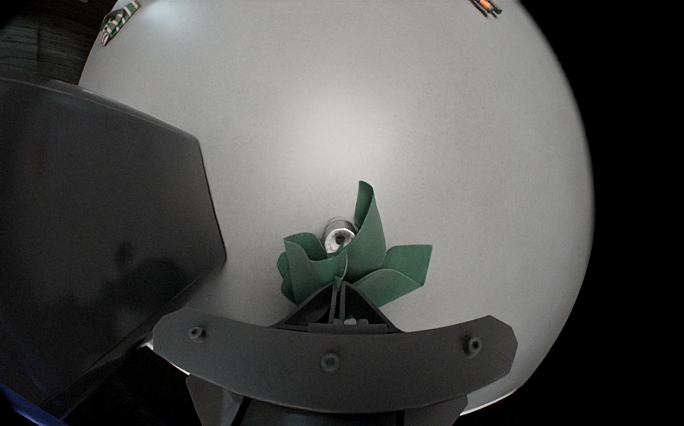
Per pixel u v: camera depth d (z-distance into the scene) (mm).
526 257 94
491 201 121
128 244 99
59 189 57
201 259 173
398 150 155
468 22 73
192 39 205
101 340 58
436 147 140
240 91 195
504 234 114
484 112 107
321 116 174
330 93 167
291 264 175
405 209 160
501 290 116
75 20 621
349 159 172
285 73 177
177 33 212
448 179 140
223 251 218
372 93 154
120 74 268
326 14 148
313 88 171
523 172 91
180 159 173
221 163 214
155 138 140
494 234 121
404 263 164
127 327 78
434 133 139
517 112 79
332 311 72
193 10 197
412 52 127
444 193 144
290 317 83
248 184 207
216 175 218
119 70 269
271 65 180
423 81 132
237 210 216
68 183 63
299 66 171
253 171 204
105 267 78
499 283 118
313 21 155
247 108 196
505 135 98
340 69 159
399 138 153
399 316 172
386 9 121
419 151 148
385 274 153
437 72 122
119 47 269
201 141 219
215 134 212
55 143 54
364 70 151
